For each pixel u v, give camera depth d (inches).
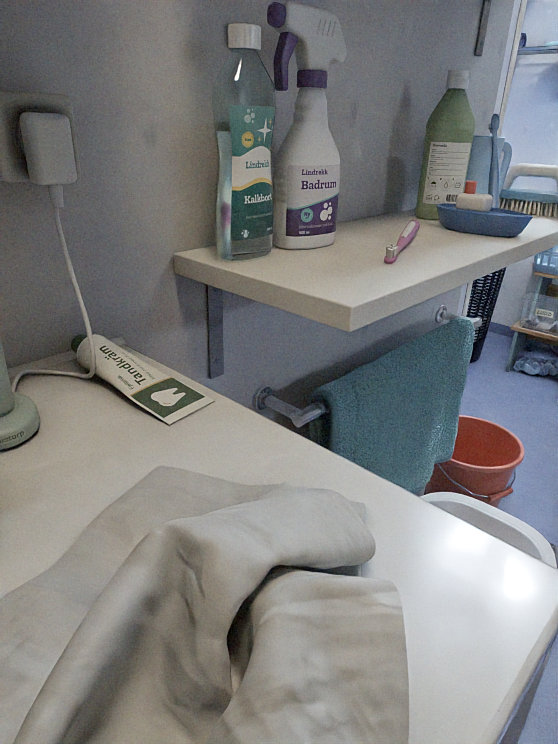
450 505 53.94
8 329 20.05
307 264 23.20
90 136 20.01
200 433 17.22
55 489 14.48
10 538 12.79
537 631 10.90
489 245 27.88
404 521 13.74
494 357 108.28
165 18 20.70
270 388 32.59
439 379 41.05
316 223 25.40
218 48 22.81
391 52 31.31
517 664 10.23
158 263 24.03
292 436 17.22
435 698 9.58
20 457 15.75
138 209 22.44
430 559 12.58
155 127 21.83
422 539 13.17
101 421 17.70
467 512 53.38
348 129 30.68
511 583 12.01
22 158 16.88
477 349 104.18
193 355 27.39
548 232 31.68
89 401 18.88
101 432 17.10
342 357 38.06
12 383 19.49
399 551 12.79
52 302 20.97
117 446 16.41
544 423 85.04
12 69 17.48
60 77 18.62
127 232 22.40
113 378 19.22
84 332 22.41
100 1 18.79
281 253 24.90
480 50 38.18
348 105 30.03
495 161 33.26
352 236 28.95
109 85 19.94
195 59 22.19
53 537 12.86
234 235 22.49
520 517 64.61
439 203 33.77
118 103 20.40
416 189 38.18
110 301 22.85
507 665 10.20
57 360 21.64
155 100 21.46
